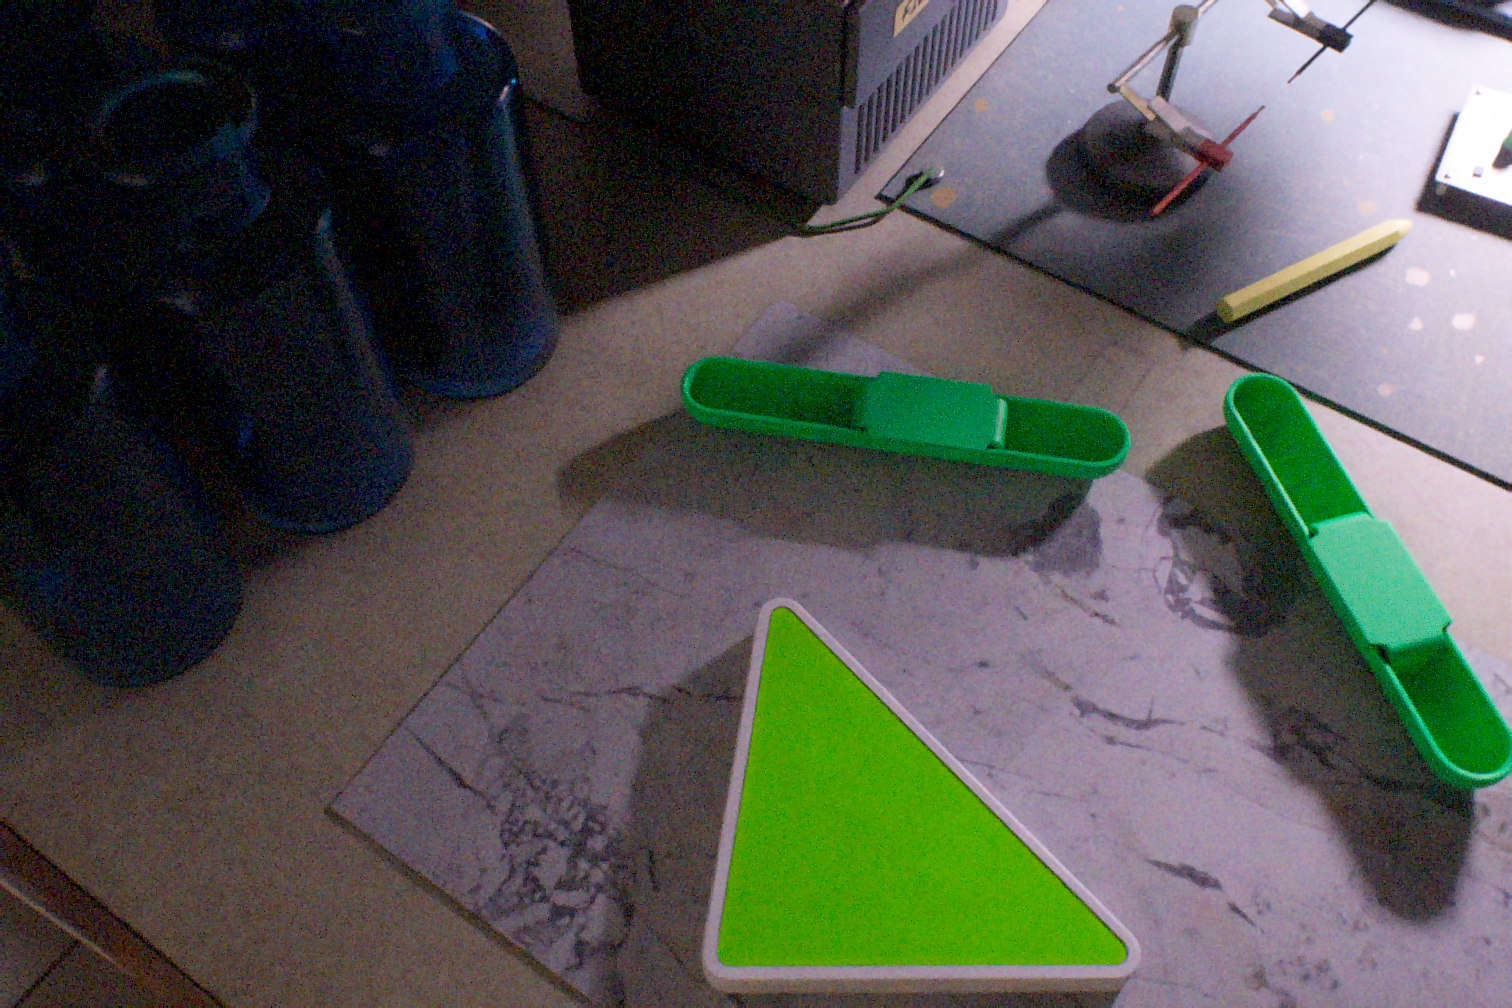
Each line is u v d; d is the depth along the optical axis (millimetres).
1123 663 590
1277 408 651
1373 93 780
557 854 548
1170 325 690
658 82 735
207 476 651
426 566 623
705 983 520
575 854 548
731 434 658
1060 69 795
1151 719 576
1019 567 616
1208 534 624
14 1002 1283
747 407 665
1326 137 761
